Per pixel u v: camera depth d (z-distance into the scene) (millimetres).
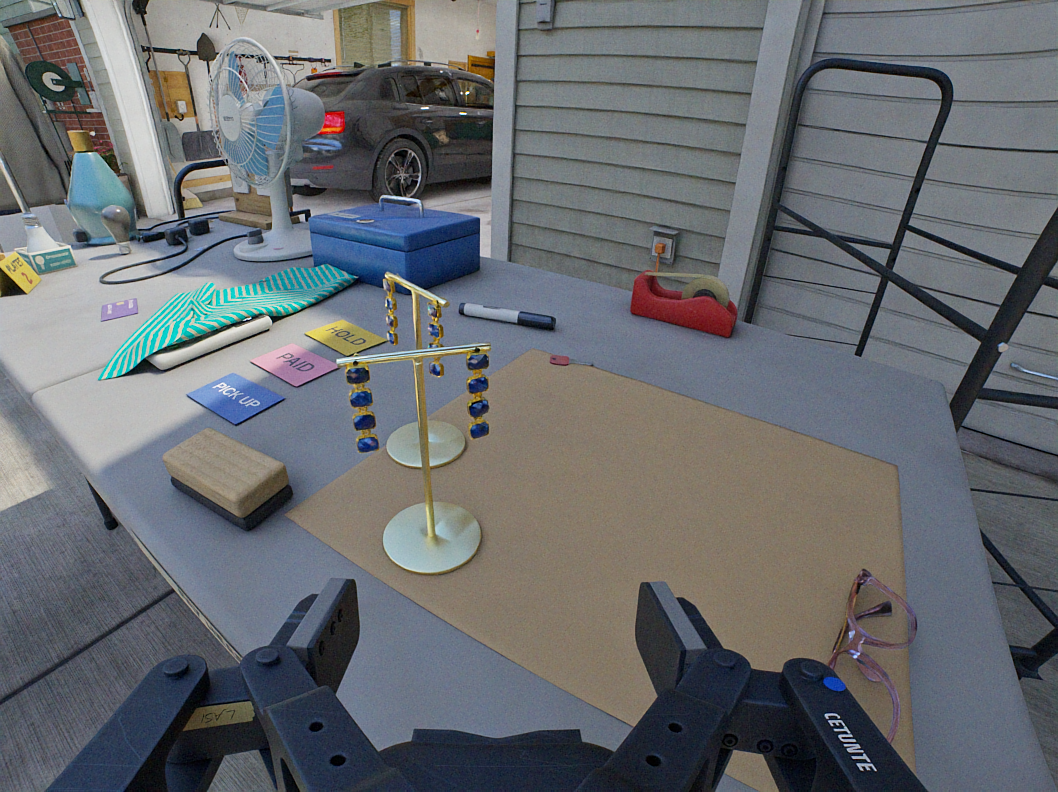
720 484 416
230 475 346
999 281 1657
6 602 1038
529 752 81
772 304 2214
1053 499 719
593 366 591
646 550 352
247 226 1204
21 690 882
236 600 295
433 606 304
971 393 644
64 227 2963
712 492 407
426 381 544
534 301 768
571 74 2045
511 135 2307
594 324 701
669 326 711
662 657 123
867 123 1696
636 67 1892
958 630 289
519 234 2566
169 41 4925
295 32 6021
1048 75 1393
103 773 68
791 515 385
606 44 1909
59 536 1220
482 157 6113
